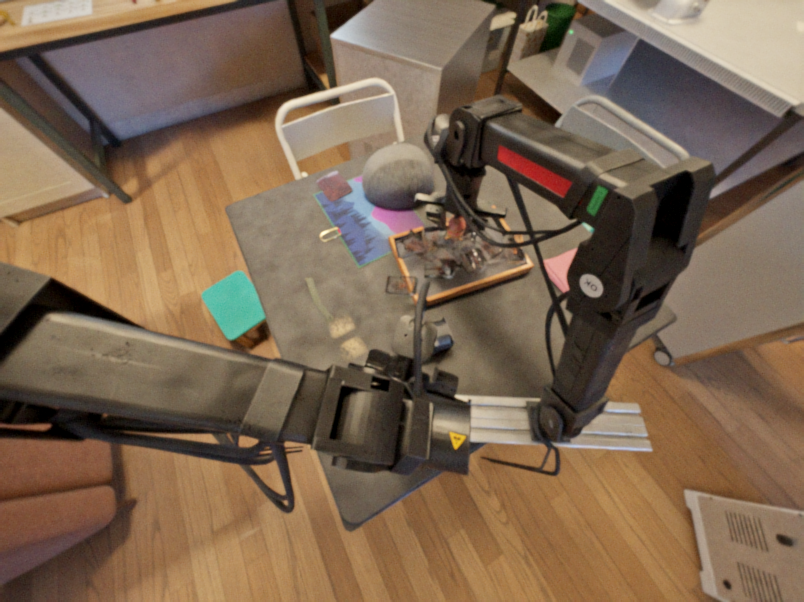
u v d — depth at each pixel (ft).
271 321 2.230
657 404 4.197
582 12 9.186
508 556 3.464
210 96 6.846
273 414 0.637
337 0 6.575
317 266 2.443
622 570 3.410
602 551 3.485
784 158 5.308
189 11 4.247
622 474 3.824
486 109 1.159
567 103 6.039
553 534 3.554
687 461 3.888
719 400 4.221
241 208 2.720
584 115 3.161
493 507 3.671
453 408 0.905
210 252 5.352
